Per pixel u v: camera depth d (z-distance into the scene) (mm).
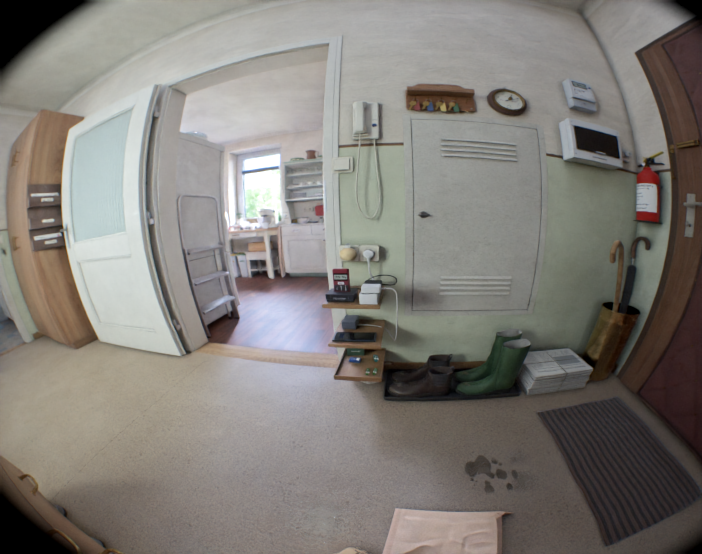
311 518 372
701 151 354
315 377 1119
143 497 285
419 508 417
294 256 3203
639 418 578
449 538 282
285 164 2894
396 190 893
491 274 977
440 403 917
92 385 744
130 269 1020
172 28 445
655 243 734
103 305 1107
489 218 899
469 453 628
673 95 318
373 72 702
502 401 889
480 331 1074
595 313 1003
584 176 792
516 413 801
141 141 761
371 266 1005
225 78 796
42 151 553
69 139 668
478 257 957
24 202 590
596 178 786
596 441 546
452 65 661
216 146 1471
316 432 751
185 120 1961
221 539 232
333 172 875
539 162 795
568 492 371
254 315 1922
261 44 626
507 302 1014
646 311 792
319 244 3127
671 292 642
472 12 486
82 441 390
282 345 1436
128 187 846
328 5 503
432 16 527
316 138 3001
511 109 697
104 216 906
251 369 1153
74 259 975
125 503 228
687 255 556
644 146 633
